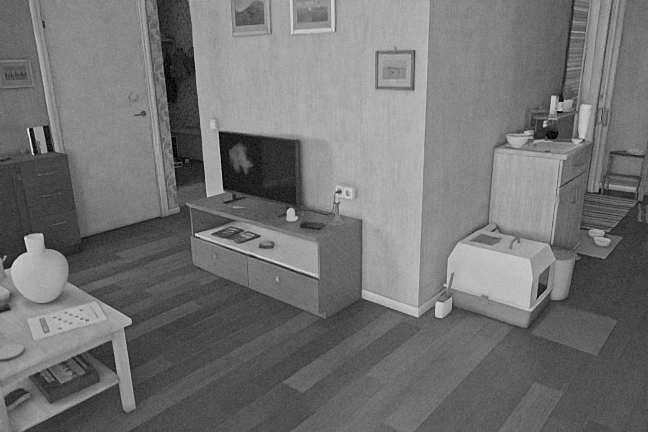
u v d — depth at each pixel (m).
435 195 2.895
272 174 3.210
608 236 4.203
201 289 3.404
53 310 2.195
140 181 4.736
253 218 3.155
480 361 2.548
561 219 3.359
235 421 2.165
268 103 3.384
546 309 3.046
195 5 3.631
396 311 3.059
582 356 2.572
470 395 2.297
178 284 3.487
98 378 2.167
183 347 2.726
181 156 7.606
